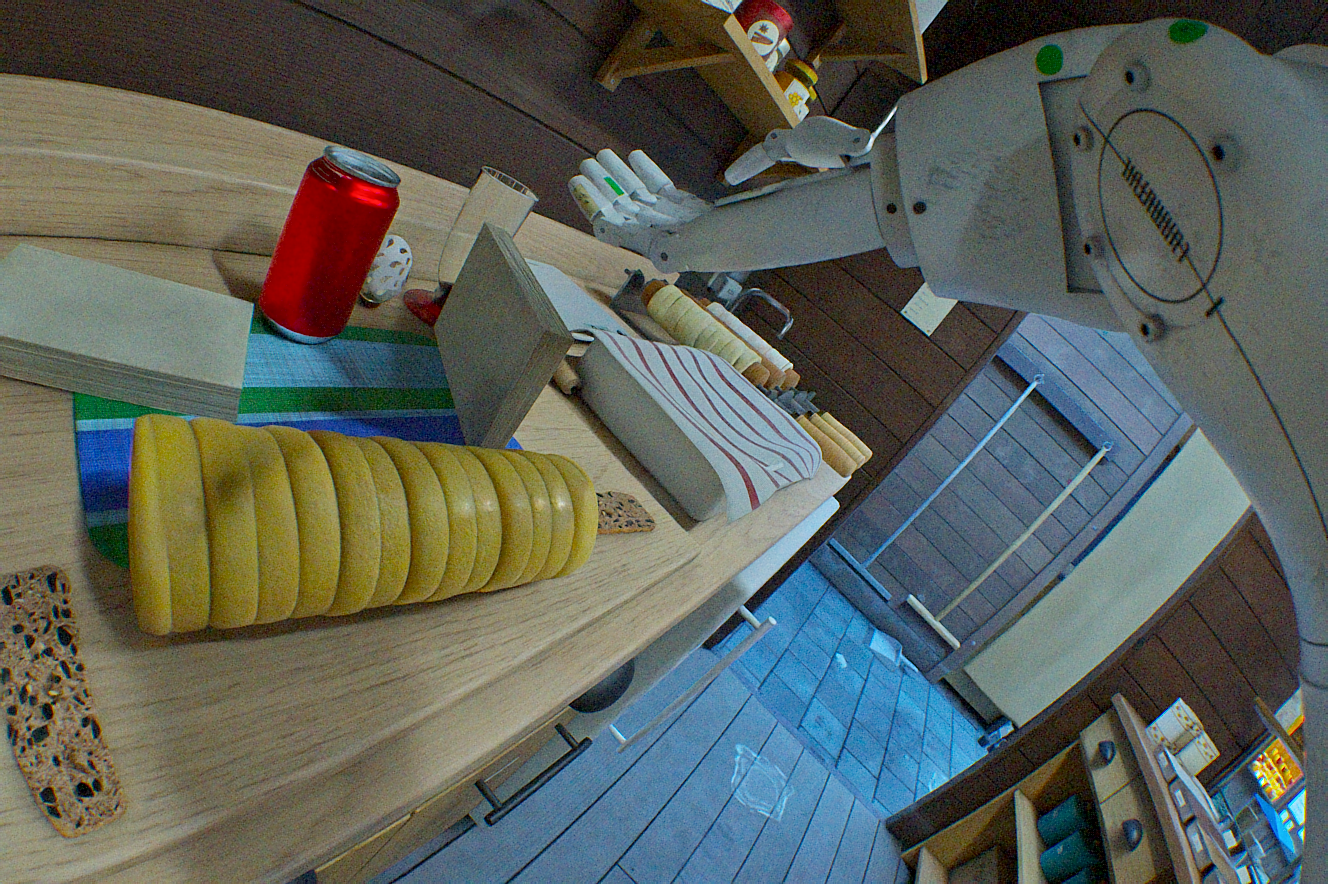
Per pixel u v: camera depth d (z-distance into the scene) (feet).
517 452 0.888
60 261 0.614
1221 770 3.226
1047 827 3.675
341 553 0.557
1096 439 7.165
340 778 0.553
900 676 8.211
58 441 0.503
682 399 2.046
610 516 1.285
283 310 0.978
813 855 4.249
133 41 0.845
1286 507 0.219
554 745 2.438
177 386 0.680
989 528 8.161
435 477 0.686
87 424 0.554
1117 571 7.014
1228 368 0.252
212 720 0.452
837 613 8.677
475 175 2.241
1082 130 0.325
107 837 0.263
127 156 0.751
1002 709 7.907
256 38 1.163
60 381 0.537
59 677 0.322
